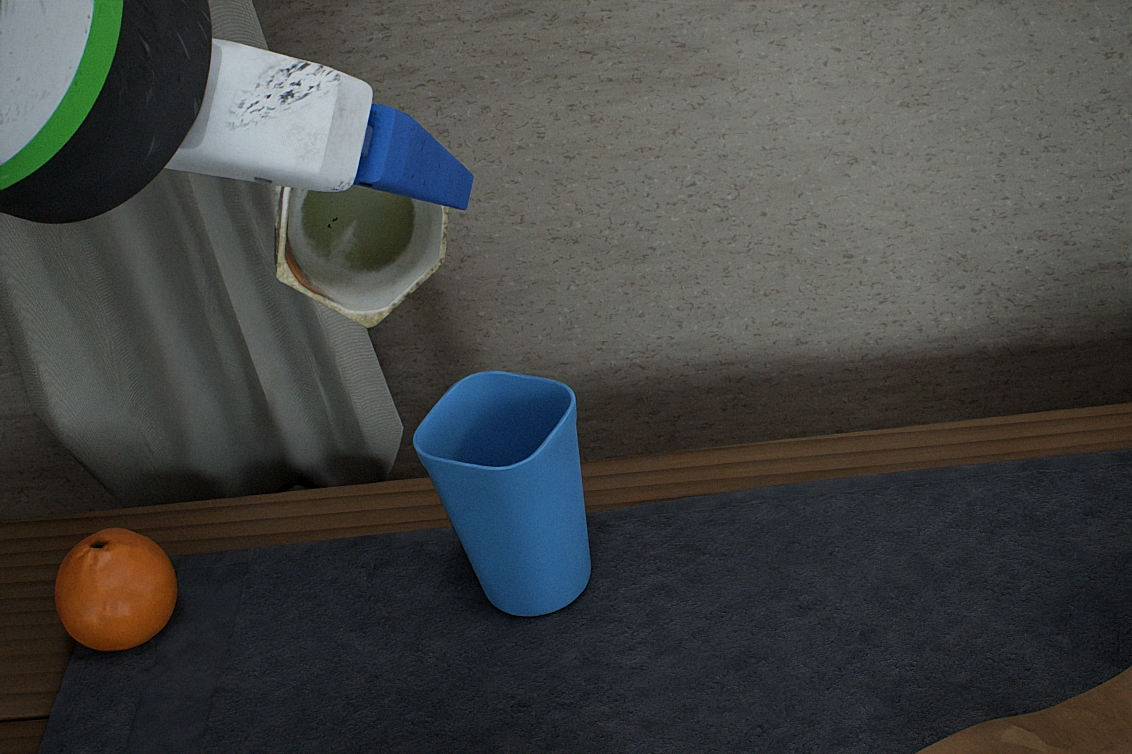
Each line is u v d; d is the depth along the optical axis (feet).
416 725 4.326
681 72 4.704
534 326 5.032
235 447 4.965
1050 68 4.643
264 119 3.018
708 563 4.485
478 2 4.652
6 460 5.299
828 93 4.708
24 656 4.646
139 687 4.512
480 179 4.857
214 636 4.574
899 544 4.434
